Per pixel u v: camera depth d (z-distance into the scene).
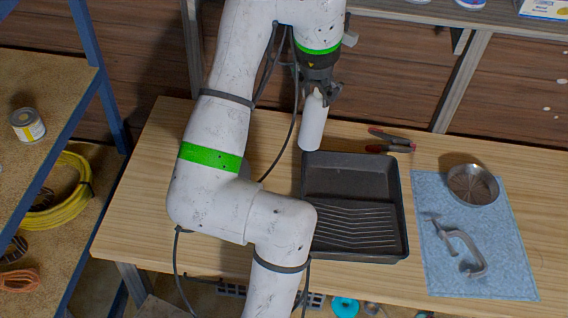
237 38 0.884
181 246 1.231
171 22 1.404
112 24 1.442
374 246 1.199
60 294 1.453
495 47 1.309
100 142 1.912
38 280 1.453
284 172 1.400
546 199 1.383
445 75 1.407
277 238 0.854
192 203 0.865
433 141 1.508
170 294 1.752
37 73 1.445
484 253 1.255
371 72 1.439
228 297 1.756
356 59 1.410
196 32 1.365
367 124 1.541
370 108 1.553
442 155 1.472
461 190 1.368
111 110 1.623
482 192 1.367
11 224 1.129
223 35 0.896
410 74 1.423
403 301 1.169
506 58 1.331
